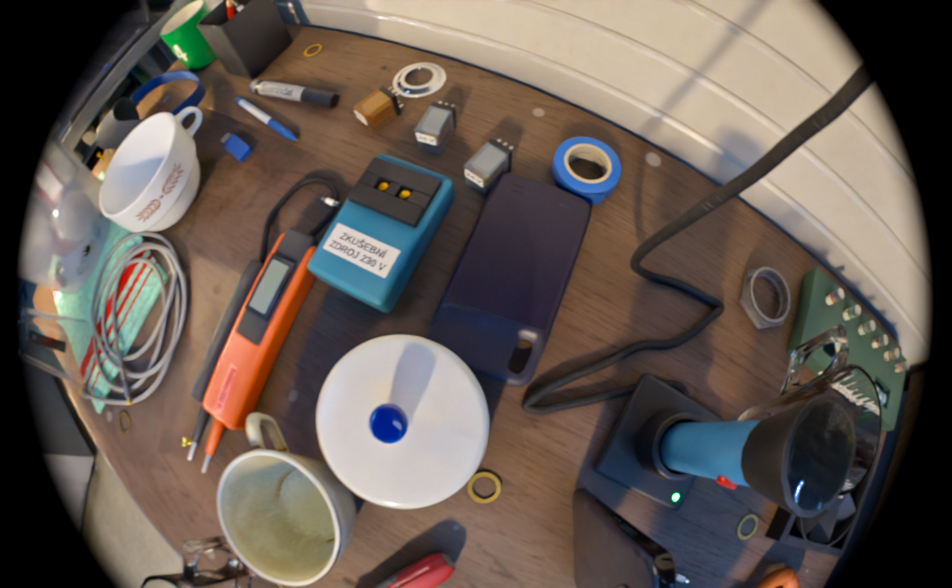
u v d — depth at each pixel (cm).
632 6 22.7
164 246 34.3
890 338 27.6
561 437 28.2
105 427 29.4
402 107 36.4
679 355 29.2
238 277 32.7
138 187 33.3
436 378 20.8
